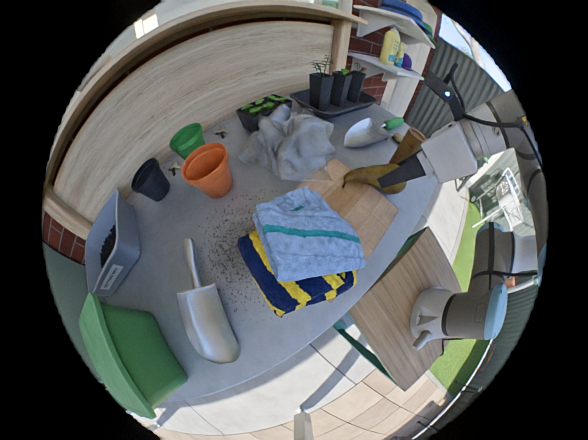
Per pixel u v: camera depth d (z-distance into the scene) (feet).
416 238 1.056
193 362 0.529
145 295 0.664
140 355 0.282
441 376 1.582
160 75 0.511
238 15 0.421
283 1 0.293
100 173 0.565
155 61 0.369
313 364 2.538
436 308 0.594
